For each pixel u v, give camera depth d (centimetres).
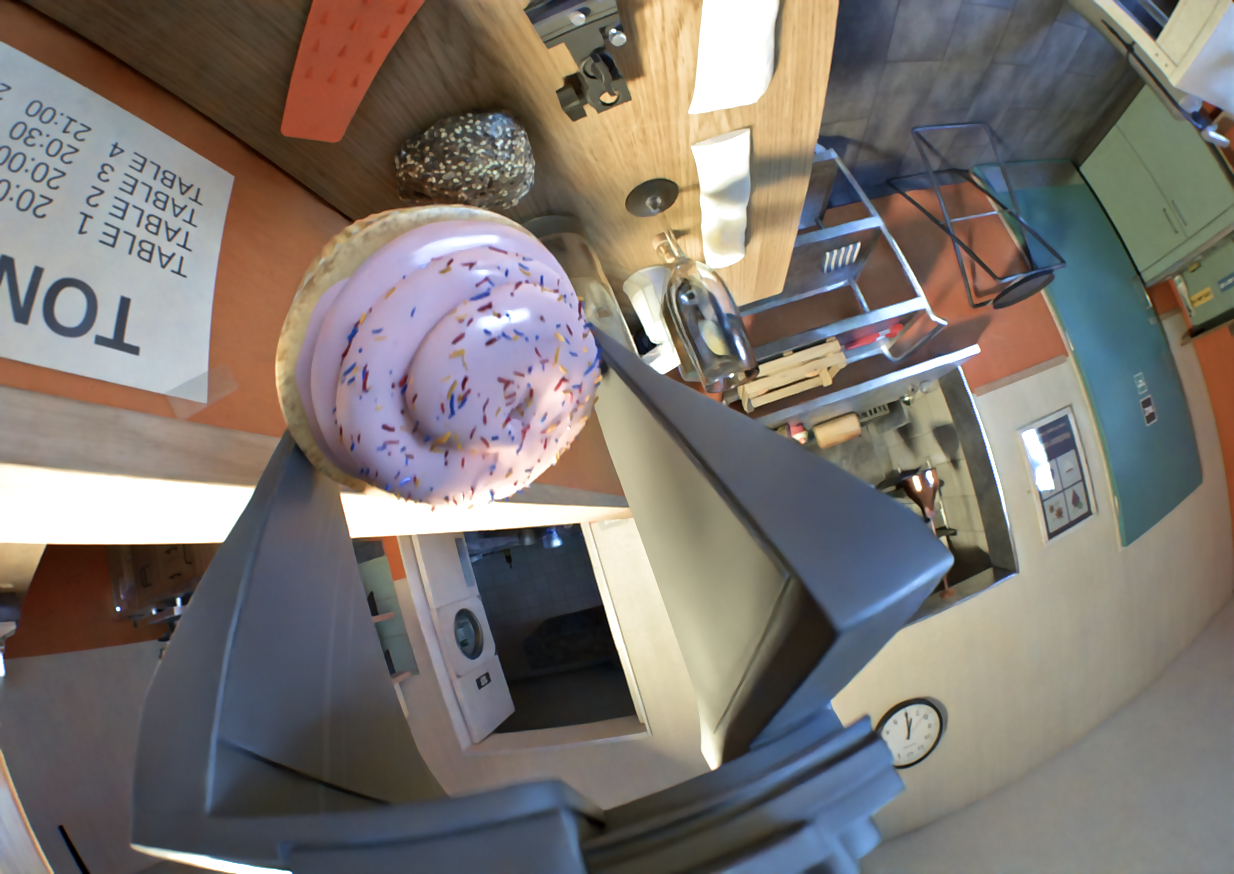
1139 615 107.2
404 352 5.8
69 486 9.3
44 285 7.8
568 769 184.5
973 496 180.9
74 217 8.7
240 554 5.5
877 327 131.4
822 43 22.4
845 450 292.4
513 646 619.4
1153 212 77.9
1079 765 97.7
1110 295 118.0
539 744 190.9
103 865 111.4
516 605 622.7
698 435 6.2
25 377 7.3
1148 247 92.9
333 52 15.7
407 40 17.9
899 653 151.4
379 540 216.5
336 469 8.0
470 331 5.7
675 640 177.7
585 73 22.6
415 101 23.0
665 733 174.9
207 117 16.4
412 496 7.3
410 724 208.6
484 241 6.3
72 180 8.0
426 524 43.5
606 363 8.0
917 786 139.9
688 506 6.6
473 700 216.9
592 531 190.6
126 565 233.9
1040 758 119.2
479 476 7.7
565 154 32.6
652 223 45.4
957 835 115.5
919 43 78.6
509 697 250.4
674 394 7.0
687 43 22.8
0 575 52.0
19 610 69.7
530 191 36.1
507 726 419.3
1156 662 96.7
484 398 6.3
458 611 234.8
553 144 31.1
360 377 5.7
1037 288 125.8
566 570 607.3
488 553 616.1
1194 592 88.8
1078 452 129.4
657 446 7.0
